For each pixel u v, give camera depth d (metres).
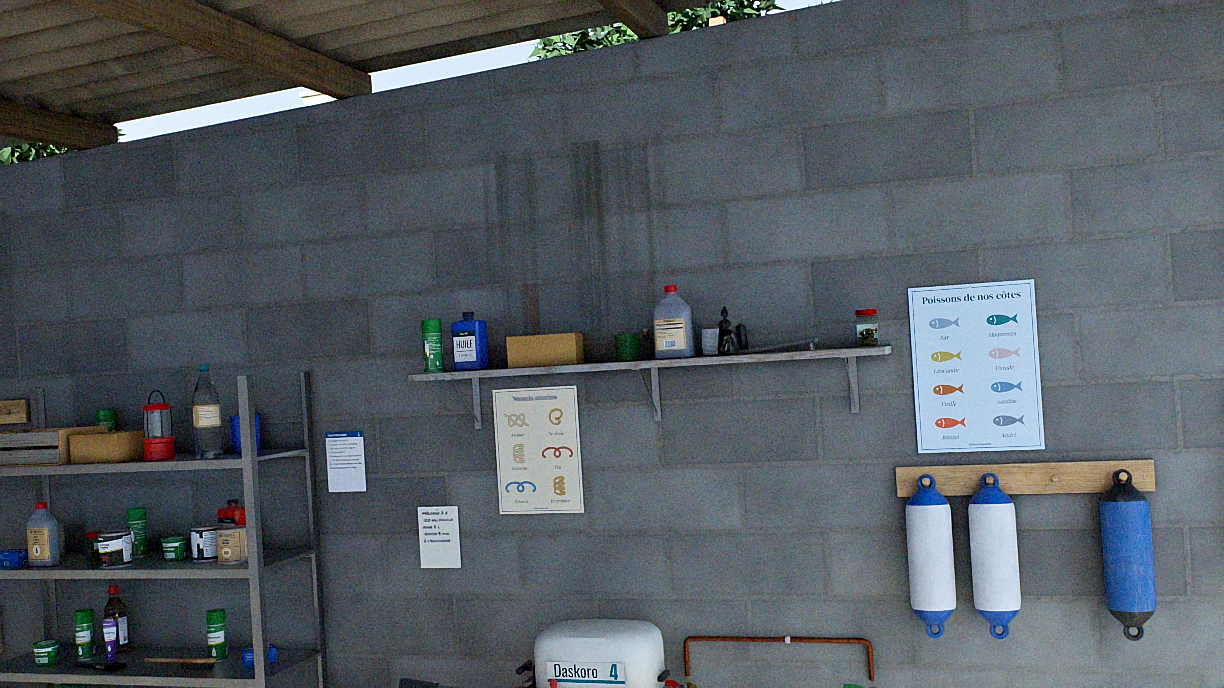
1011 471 3.493
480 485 4.020
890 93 3.602
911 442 3.596
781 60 3.699
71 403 4.519
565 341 3.703
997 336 3.514
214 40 3.421
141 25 3.175
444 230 4.048
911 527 3.491
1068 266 3.458
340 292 4.170
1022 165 3.492
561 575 3.937
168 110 4.575
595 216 3.886
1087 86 3.437
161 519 4.404
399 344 4.104
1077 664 3.464
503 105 3.978
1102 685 3.445
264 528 4.273
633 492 3.860
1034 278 3.486
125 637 4.353
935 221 3.567
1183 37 3.360
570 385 3.920
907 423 3.599
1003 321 3.509
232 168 4.294
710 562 3.786
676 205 3.805
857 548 3.648
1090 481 3.429
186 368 4.363
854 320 3.642
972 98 3.531
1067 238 3.458
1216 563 3.351
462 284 4.031
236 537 3.975
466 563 4.039
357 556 4.163
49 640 4.278
